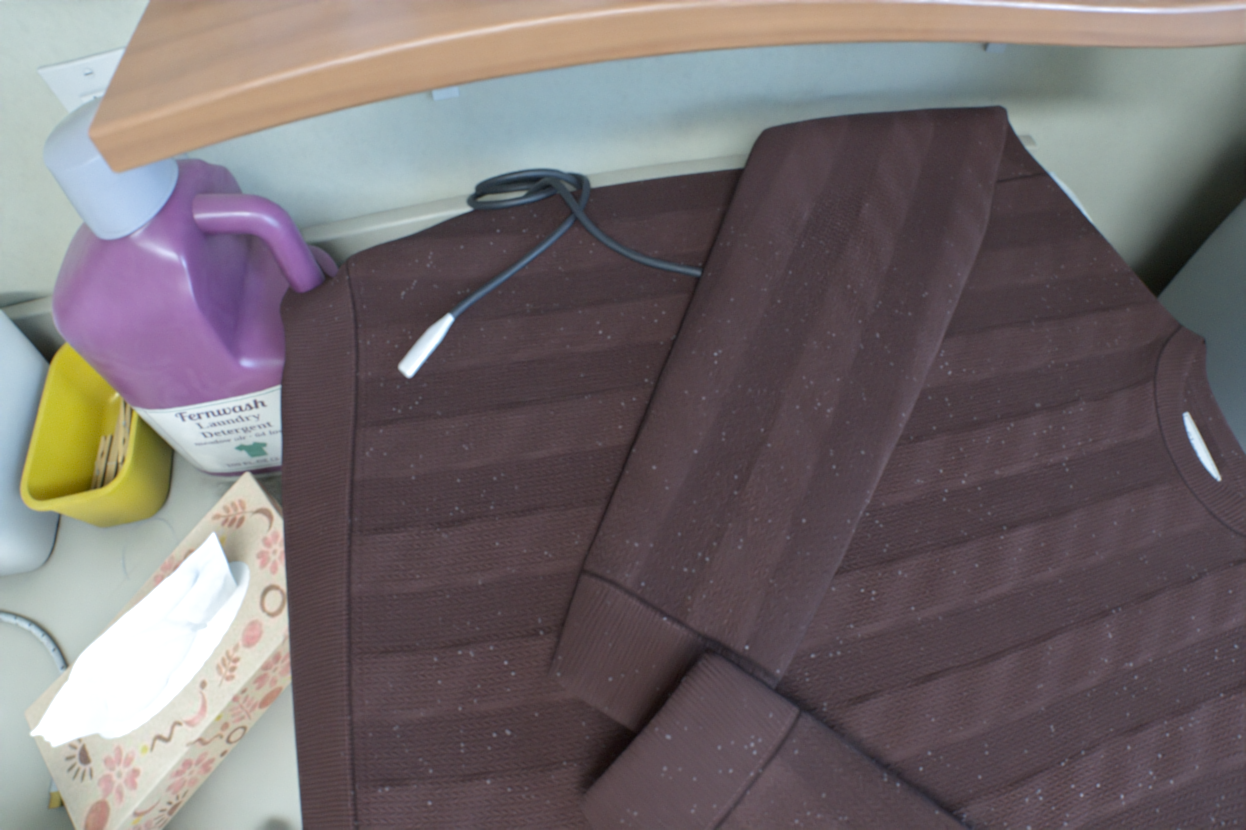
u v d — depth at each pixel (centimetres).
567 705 33.5
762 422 39.1
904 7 20.5
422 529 37.8
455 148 50.9
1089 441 40.1
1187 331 44.3
